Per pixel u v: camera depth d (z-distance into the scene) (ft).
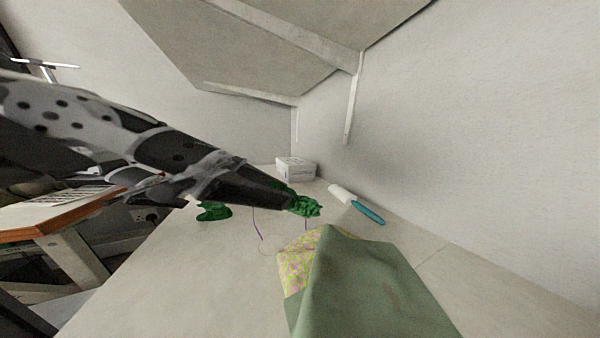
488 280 0.673
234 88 2.318
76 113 0.301
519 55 0.634
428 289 0.624
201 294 0.579
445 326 0.496
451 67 0.834
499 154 0.715
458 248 0.875
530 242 0.665
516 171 0.676
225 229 0.997
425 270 0.717
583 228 0.555
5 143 0.255
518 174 0.672
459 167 0.854
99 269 1.293
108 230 2.700
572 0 0.525
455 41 0.807
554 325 0.510
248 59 1.524
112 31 1.921
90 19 1.819
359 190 1.638
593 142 0.521
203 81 2.122
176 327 0.477
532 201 0.648
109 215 2.624
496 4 0.671
